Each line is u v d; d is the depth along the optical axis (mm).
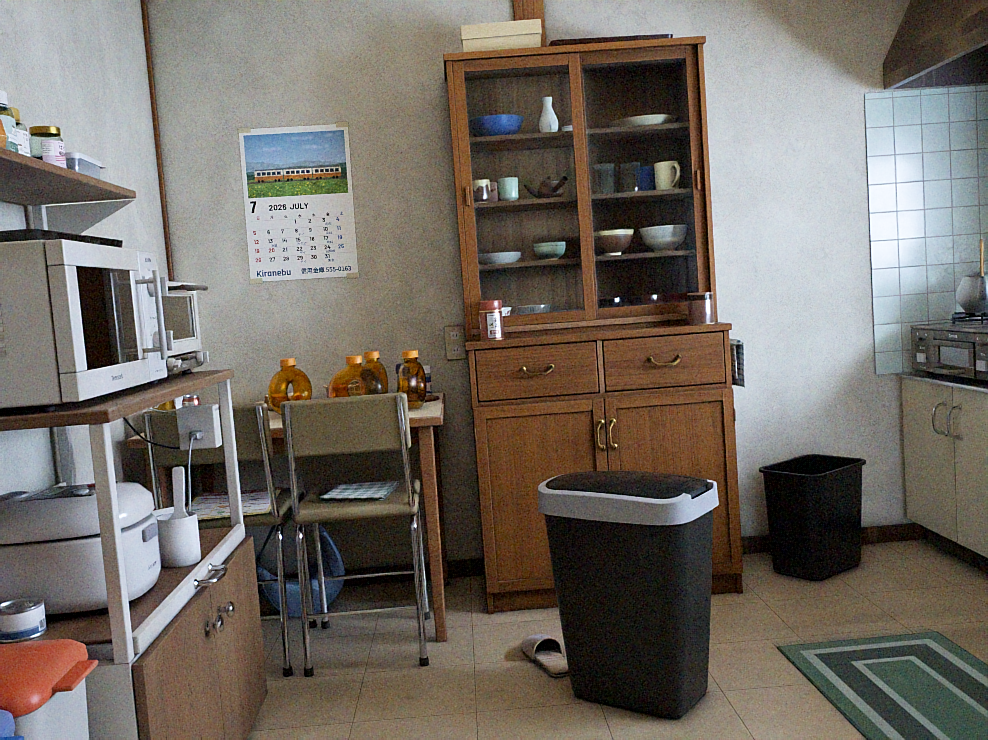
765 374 3699
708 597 2451
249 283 3611
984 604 3004
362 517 2838
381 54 3557
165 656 1755
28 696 1373
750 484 3732
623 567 2362
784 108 3618
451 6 3551
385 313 3635
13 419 1589
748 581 3401
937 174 3651
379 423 2783
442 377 3662
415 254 3621
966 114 3635
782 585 3330
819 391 3710
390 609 2846
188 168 3570
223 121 3560
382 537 3705
